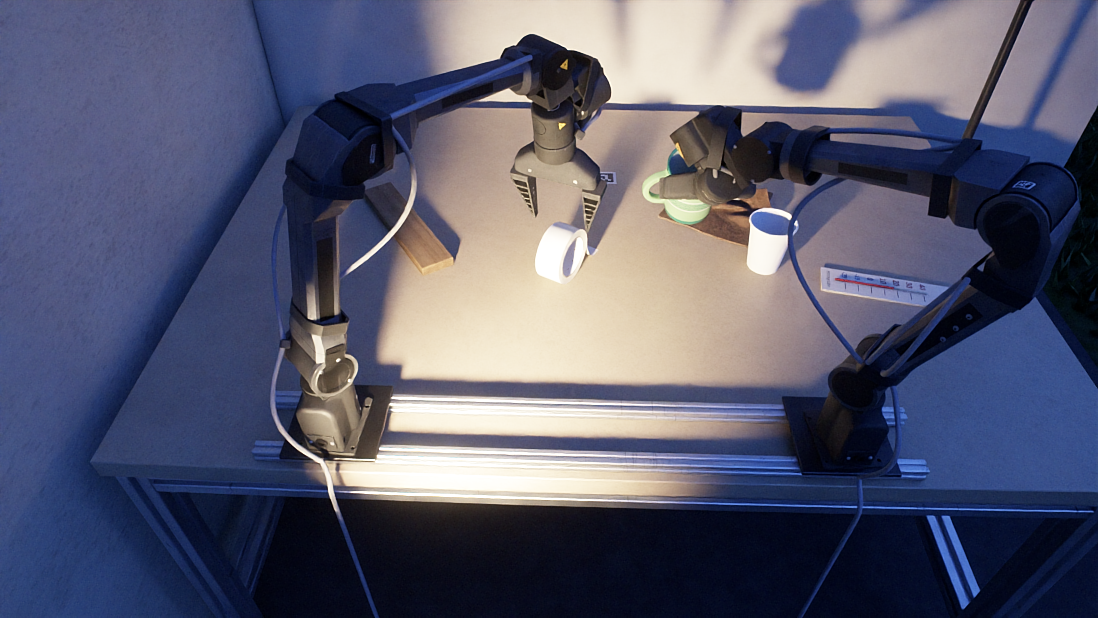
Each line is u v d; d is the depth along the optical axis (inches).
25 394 36.18
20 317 35.74
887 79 64.69
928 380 41.69
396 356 43.23
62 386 38.99
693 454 37.02
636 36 62.89
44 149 37.16
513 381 41.76
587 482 37.02
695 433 38.99
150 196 47.23
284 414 40.00
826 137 31.39
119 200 43.84
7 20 34.26
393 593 61.32
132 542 45.84
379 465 37.53
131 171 45.01
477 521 66.38
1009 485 36.44
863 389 33.01
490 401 39.72
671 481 36.78
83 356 40.74
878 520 66.23
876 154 28.46
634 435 38.91
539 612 60.11
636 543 64.71
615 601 60.78
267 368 42.53
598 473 37.14
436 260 48.74
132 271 45.40
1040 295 88.98
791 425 38.06
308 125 29.45
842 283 47.76
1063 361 42.74
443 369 42.45
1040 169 25.36
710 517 66.60
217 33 55.85
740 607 60.33
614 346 43.79
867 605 60.33
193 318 45.68
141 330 46.54
